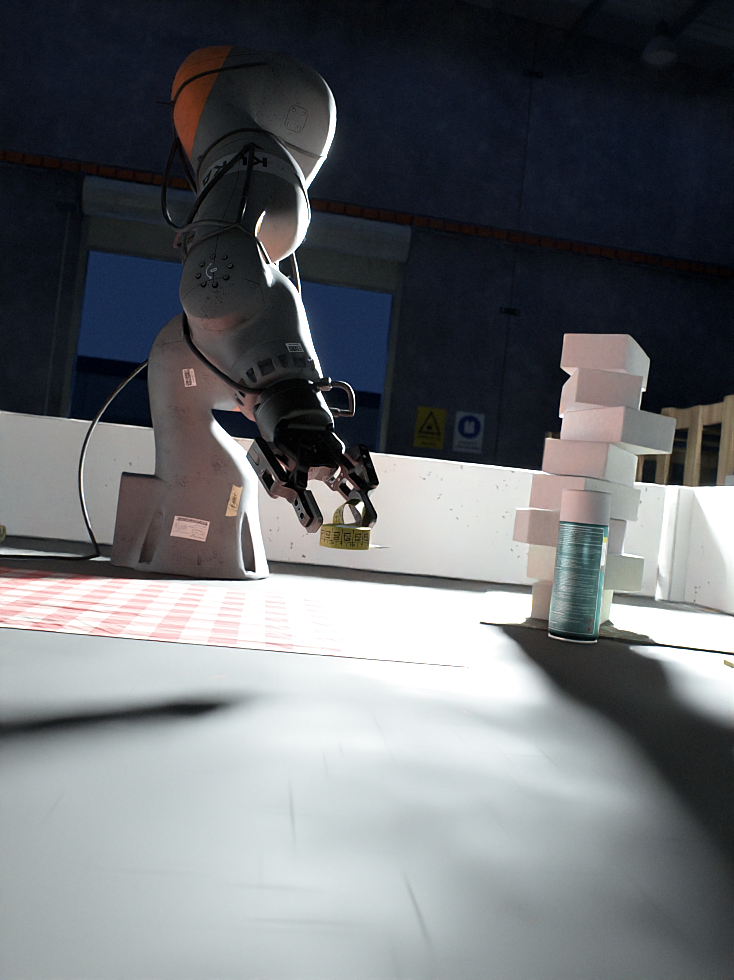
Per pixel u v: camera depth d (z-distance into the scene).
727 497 1.656
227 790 0.395
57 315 11.567
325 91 1.135
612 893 0.325
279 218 0.986
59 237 11.604
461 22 12.588
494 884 0.323
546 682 0.746
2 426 1.679
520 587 1.775
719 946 0.290
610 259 12.959
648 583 1.830
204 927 0.268
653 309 13.073
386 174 12.380
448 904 0.302
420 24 12.482
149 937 0.259
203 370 1.335
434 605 1.267
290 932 0.271
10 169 11.500
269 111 1.105
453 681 0.708
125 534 1.332
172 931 0.264
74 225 11.638
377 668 0.730
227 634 0.818
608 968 0.268
